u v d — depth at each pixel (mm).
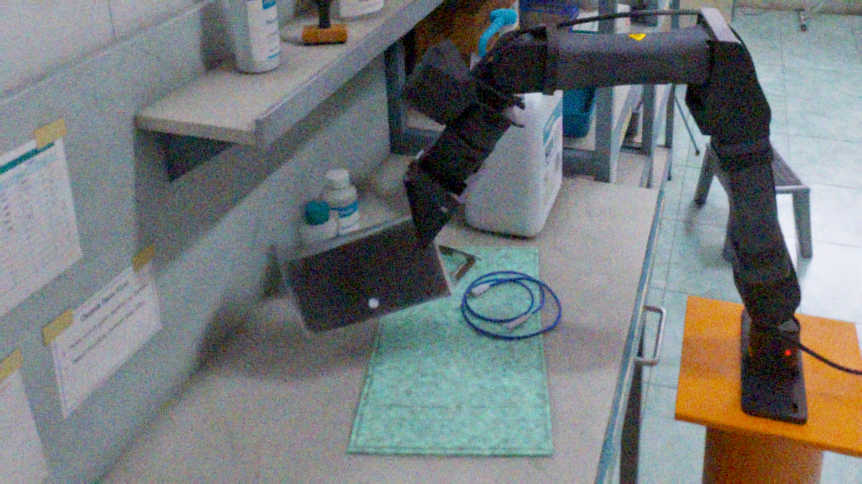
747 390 997
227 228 1090
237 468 907
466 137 924
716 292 2517
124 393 921
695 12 952
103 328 880
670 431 2014
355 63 1058
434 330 1110
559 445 931
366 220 1375
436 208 972
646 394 2130
